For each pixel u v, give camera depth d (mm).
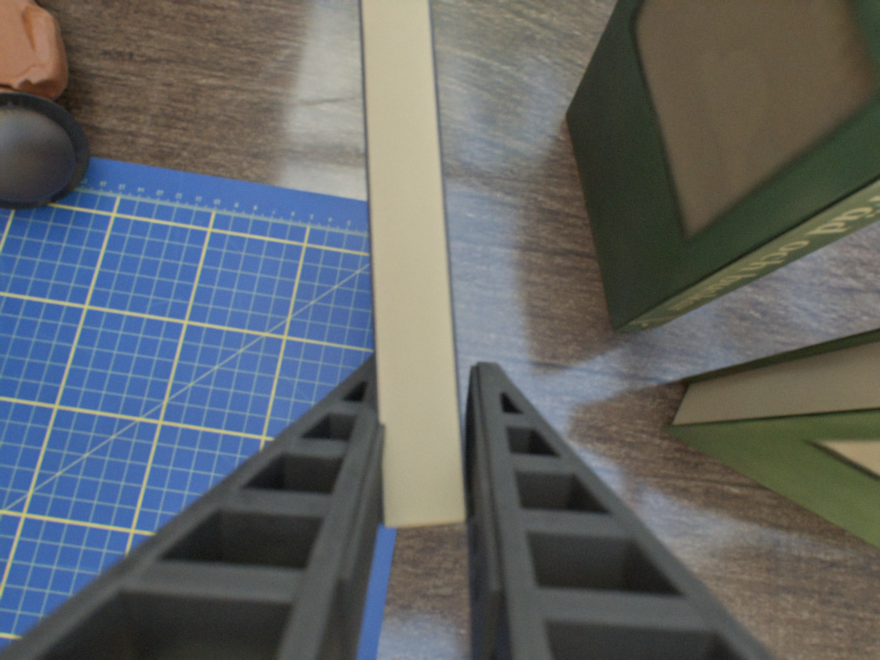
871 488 204
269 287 285
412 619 257
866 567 273
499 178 308
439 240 82
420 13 91
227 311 281
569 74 324
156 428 267
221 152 302
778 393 206
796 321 299
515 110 317
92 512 257
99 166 294
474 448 77
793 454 214
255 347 278
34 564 251
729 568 270
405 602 259
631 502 274
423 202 84
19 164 247
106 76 309
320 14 324
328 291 286
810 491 247
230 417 270
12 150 243
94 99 305
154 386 271
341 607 51
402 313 80
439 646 255
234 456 266
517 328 290
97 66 310
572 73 325
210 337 277
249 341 278
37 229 285
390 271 81
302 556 58
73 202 289
